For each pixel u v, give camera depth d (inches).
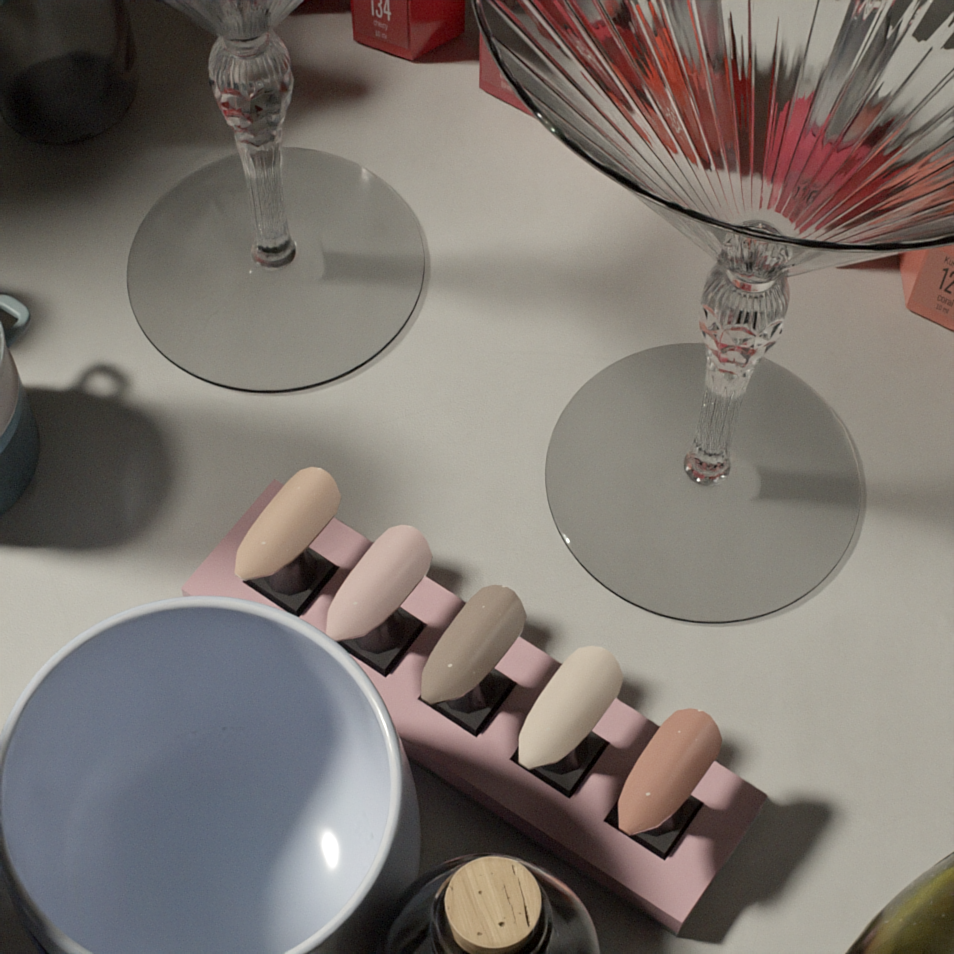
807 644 16.97
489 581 17.24
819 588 17.23
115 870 15.38
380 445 17.91
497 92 19.80
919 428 18.05
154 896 15.36
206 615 14.32
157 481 17.71
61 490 17.65
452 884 11.81
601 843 15.62
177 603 14.12
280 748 15.79
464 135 19.70
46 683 13.89
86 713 15.01
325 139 19.66
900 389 18.26
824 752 16.47
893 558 17.38
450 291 18.75
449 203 19.27
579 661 15.37
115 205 19.24
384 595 15.65
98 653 14.31
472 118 19.81
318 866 15.48
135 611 14.08
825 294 18.78
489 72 19.59
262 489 17.68
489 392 18.20
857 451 17.92
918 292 18.33
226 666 15.31
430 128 19.74
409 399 18.15
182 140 19.65
